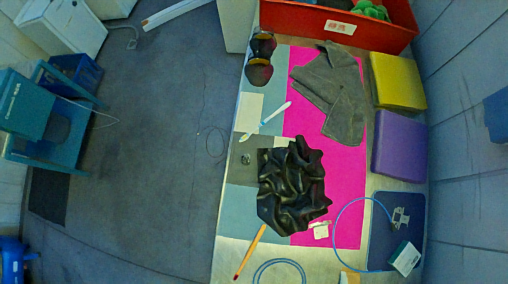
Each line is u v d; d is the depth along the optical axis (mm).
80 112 1298
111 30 1734
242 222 520
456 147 471
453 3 445
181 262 1204
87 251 1184
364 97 603
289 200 532
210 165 1380
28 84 699
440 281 408
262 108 604
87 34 1417
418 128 557
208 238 1253
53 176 1320
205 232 1263
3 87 572
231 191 542
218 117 1470
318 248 502
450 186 475
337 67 629
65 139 1231
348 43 657
